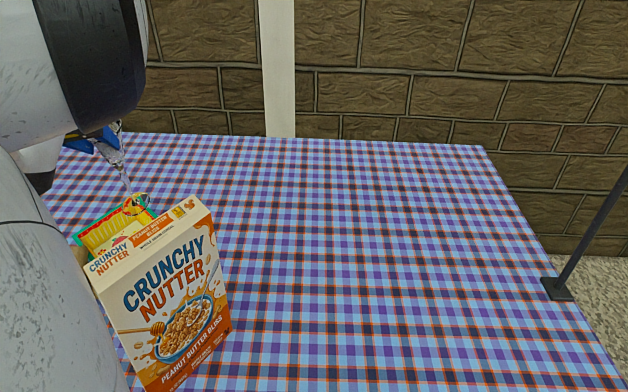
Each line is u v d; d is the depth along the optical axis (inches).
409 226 40.84
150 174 46.14
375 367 28.96
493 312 33.02
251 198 43.40
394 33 53.89
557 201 71.46
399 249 38.26
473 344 30.67
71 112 6.12
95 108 6.31
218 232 39.16
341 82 58.24
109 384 5.63
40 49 5.27
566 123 61.92
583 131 62.76
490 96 59.30
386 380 28.23
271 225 40.21
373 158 50.42
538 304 33.83
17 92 5.34
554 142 64.02
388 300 33.61
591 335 31.73
